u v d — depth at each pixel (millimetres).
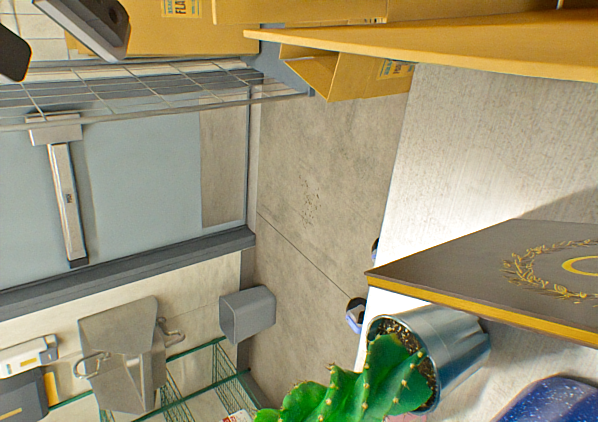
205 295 3117
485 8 389
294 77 2090
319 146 2324
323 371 2769
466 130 546
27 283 2538
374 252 1947
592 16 323
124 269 2705
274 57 2184
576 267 359
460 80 539
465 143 551
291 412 469
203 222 2968
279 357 3207
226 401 3418
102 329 2627
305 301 2763
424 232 632
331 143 2242
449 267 399
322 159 2327
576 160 459
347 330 2475
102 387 2838
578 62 142
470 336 565
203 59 2342
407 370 524
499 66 155
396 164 646
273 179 2759
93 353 2754
